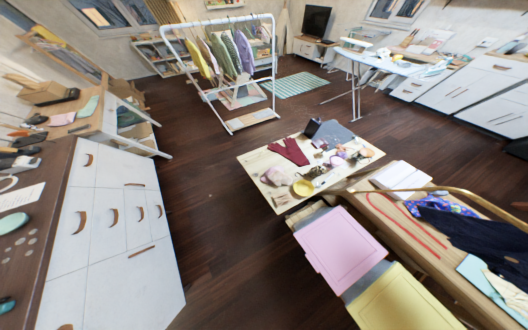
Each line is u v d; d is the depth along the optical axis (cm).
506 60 135.0
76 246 57.9
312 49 303.4
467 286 45.4
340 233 63.6
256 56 251.1
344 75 292.7
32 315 40.7
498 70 141.6
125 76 294.4
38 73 138.5
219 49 95.5
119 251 69.5
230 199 133.4
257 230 116.5
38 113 106.3
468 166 150.1
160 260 84.1
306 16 283.5
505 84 143.2
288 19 308.1
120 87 210.4
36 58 148.2
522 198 127.9
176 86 278.7
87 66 170.2
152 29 255.0
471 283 45.8
